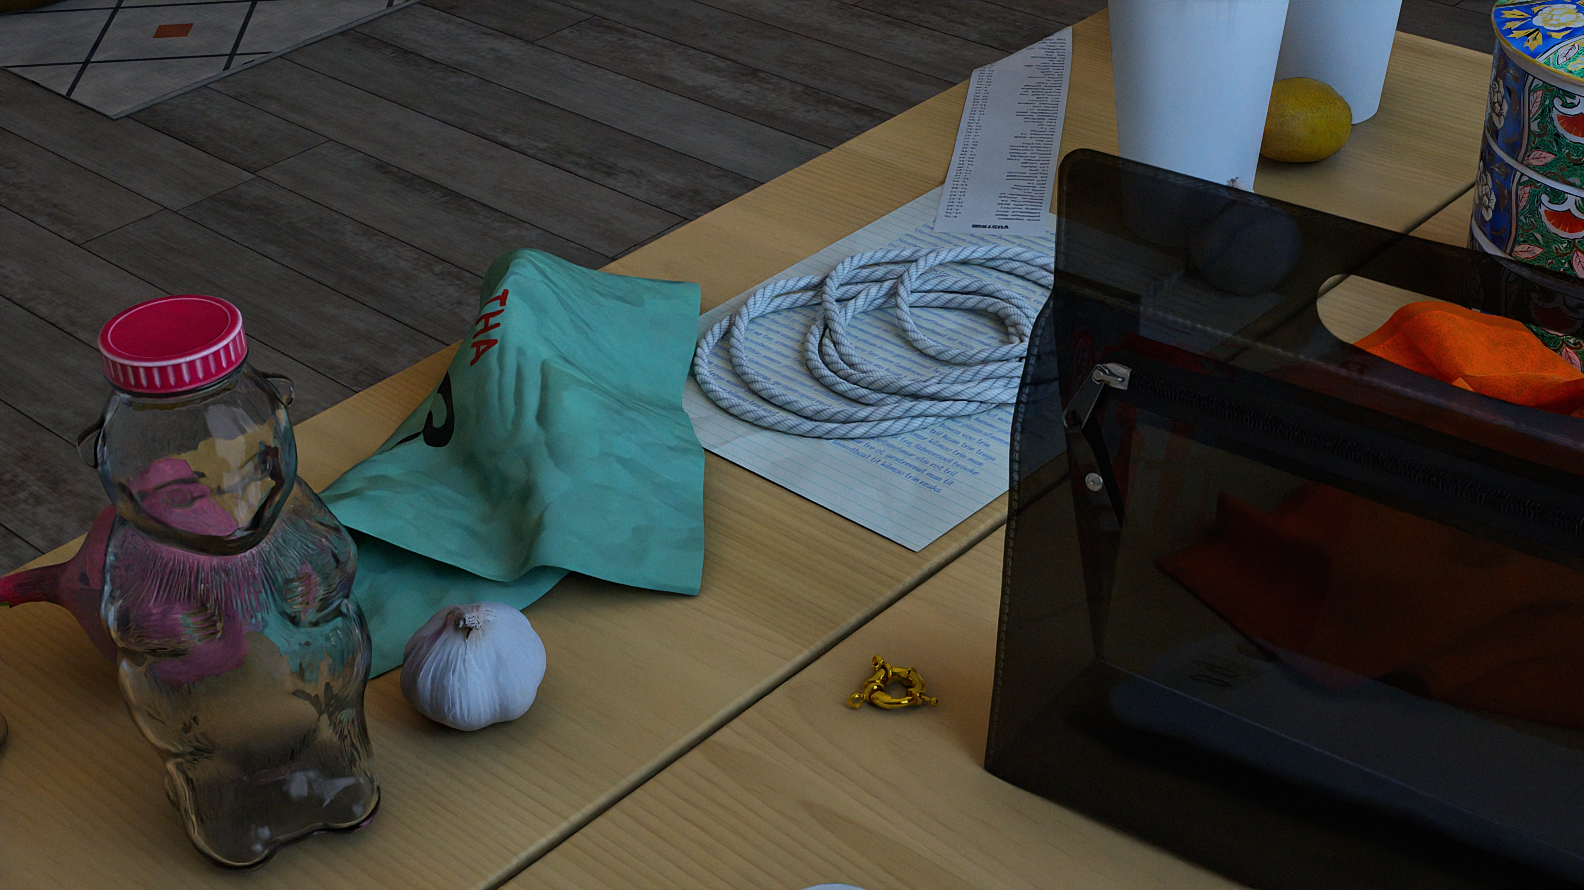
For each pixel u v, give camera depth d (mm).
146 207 2853
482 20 3342
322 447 971
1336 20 1161
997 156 1186
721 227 1131
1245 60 1031
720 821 759
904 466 937
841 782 773
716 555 890
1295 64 1185
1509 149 951
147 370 662
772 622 851
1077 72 1276
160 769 794
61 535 2235
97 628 804
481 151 2955
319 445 972
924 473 932
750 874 737
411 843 756
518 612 807
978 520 903
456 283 2648
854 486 926
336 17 3362
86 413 2431
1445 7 3238
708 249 1112
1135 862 734
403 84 3152
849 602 860
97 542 805
